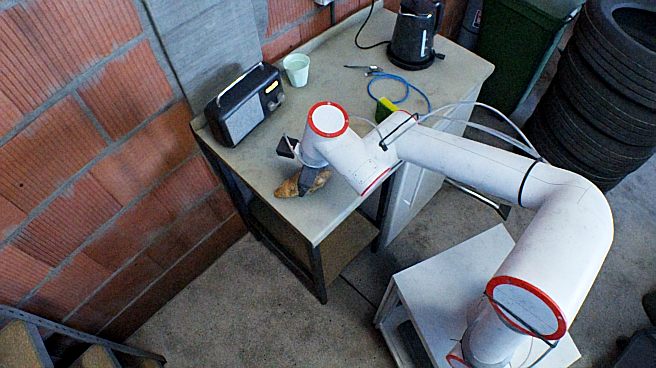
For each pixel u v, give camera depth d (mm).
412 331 1368
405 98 1153
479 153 561
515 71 1856
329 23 1348
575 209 393
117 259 1246
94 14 690
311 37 1326
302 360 1556
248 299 1718
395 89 1184
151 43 860
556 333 358
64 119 787
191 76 1009
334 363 1543
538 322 376
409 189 1386
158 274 1505
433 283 975
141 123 995
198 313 1686
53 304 1089
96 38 732
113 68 820
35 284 979
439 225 1874
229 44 1039
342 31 1366
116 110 902
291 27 1214
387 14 1427
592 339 1477
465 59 1260
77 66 735
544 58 1806
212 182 1422
